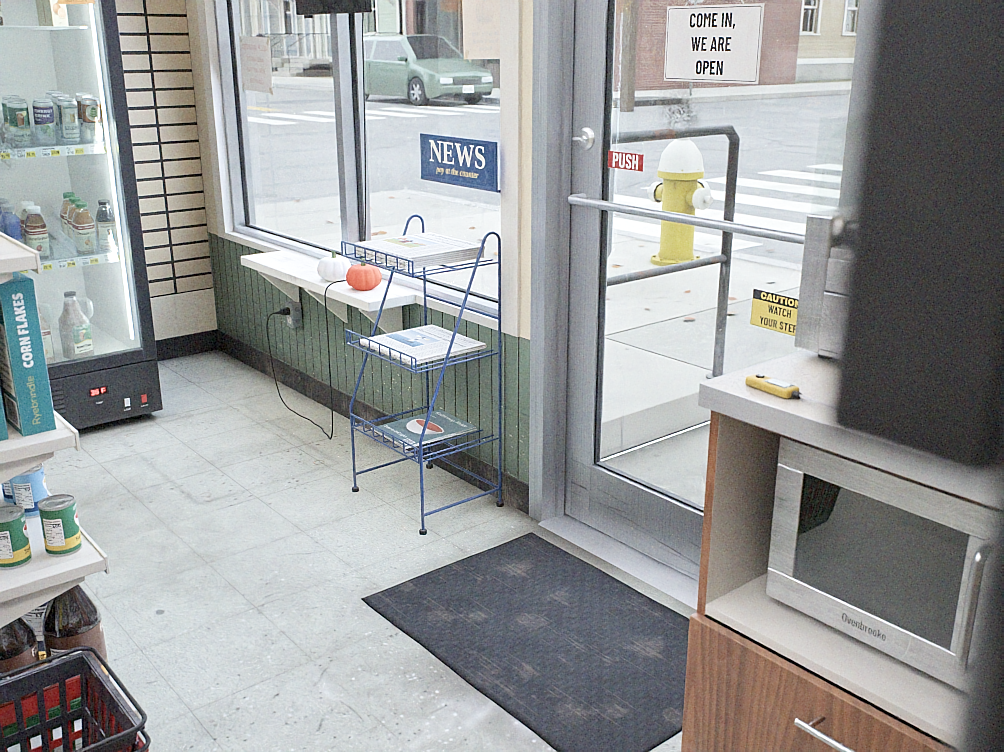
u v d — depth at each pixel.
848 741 1.499
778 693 1.588
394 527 3.051
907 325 0.136
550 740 2.117
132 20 4.197
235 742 2.116
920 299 0.134
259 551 2.908
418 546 2.936
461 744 2.109
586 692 2.273
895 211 0.134
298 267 3.749
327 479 3.385
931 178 0.129
